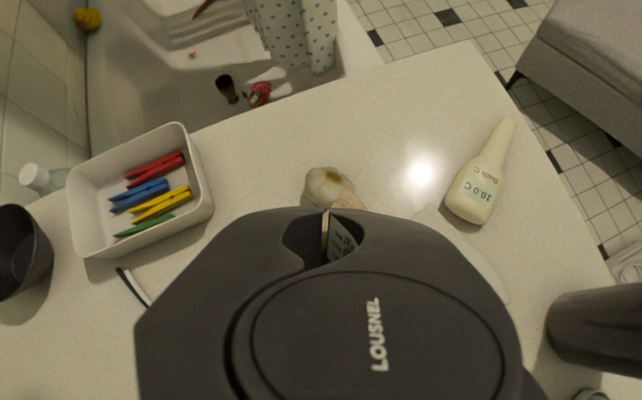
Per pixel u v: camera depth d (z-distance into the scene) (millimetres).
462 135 348
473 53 381
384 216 116
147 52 1067
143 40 1066
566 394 262
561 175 1147
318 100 373
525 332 283
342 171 344
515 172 331
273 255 71
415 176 337
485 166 308
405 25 1408
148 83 992
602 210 1094
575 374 266
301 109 371
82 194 327
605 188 1119
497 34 1368
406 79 374
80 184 328
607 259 1021
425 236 87
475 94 363
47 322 314
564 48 906
